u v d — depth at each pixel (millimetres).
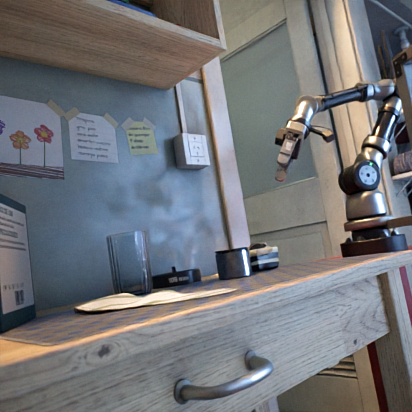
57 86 808
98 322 373
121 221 844
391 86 1178
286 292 447
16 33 684
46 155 764
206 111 1086
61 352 274
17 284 478
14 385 252
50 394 295
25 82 765
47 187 753
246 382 365
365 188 1097
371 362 1111
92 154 830
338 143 1888
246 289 460
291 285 456
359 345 592
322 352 524
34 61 779
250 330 445
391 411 668
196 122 1052
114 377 330
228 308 385
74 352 280
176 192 960
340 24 1844
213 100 1089
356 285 620
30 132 752
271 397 446
